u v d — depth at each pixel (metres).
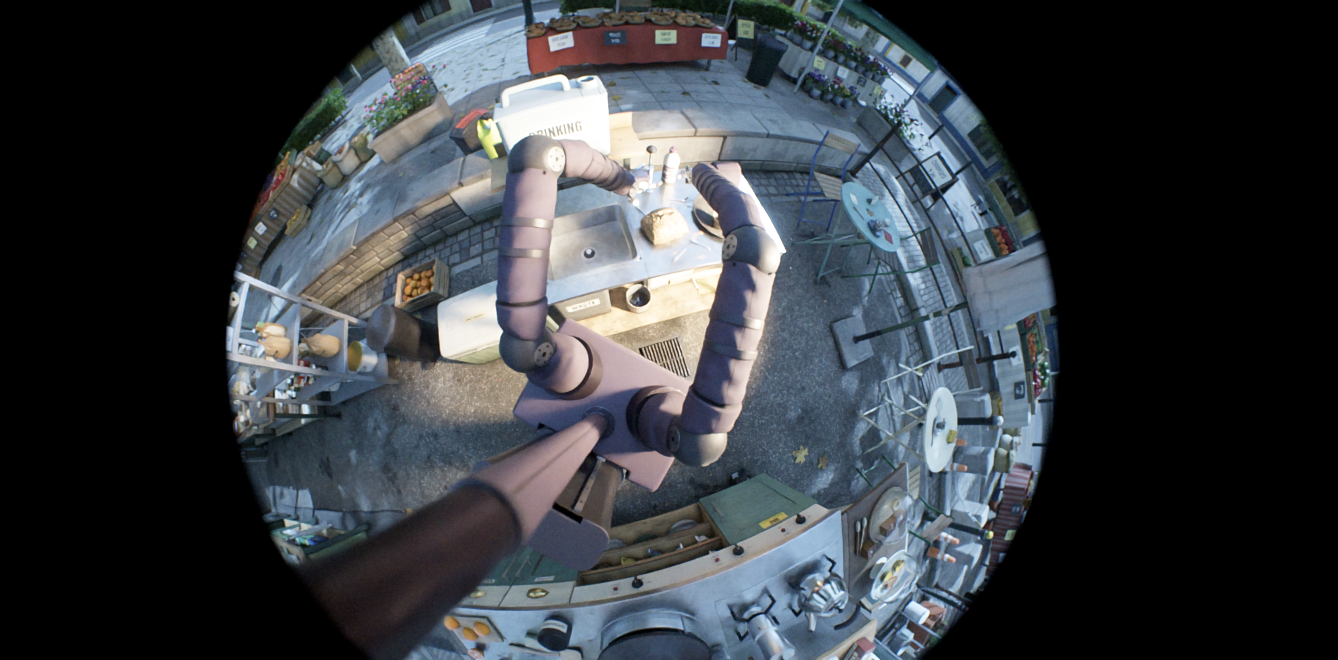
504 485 0.117
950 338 1.822
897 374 1.799
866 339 1.625
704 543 0.905
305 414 1.011
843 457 1.642
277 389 1.023
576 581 0.788
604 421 0.590
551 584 0.762
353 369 1.192
